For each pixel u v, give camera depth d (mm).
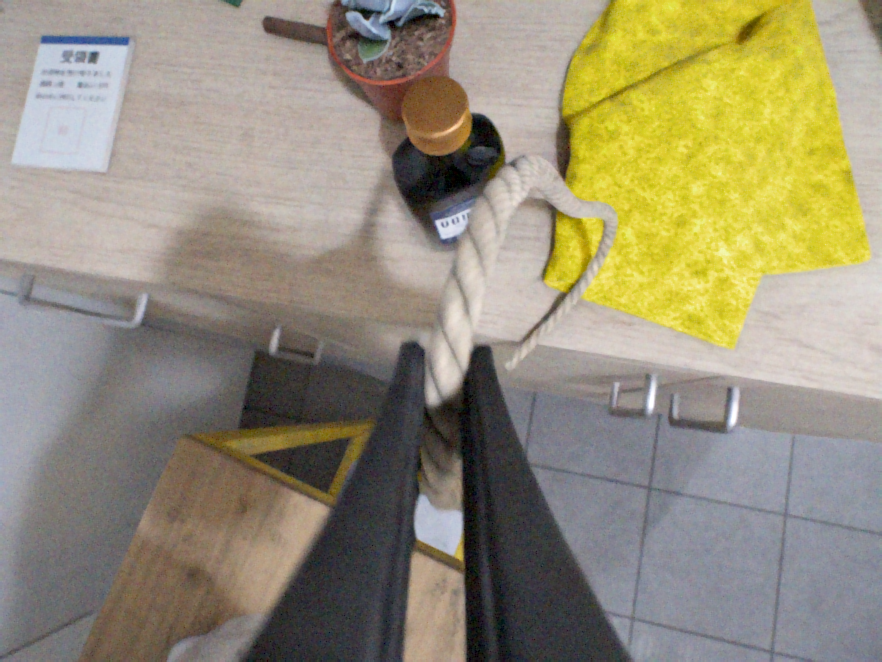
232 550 486
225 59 403
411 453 67
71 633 825
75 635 834
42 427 713
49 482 738
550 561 51
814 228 319
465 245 88
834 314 315
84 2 431
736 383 353
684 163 300
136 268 388
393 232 363
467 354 87
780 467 1118
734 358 319
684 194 301
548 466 1186
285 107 389
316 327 508
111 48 413
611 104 312
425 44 308
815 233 319
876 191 321
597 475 1168
